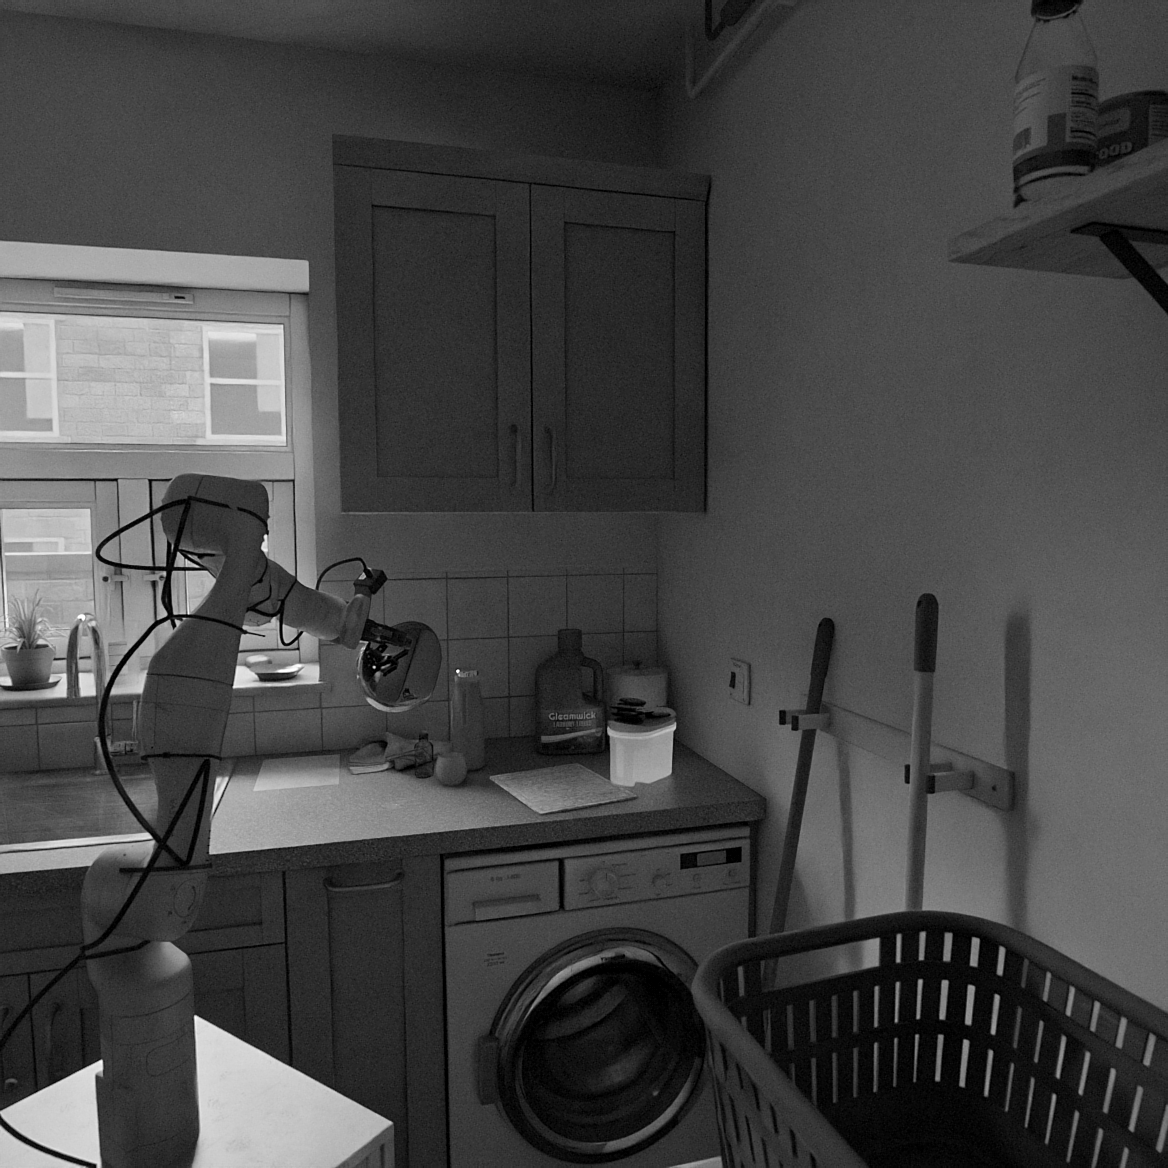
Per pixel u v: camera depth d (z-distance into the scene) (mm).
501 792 1718
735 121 1731
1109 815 912
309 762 1934
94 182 1830
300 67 1924
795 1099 566
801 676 1536
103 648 1827
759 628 1689
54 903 1379
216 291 2183
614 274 1821
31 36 1778
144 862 875
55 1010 1372
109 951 869
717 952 761
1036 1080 758
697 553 1978
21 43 1774
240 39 1887
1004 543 1052
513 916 1578
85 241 1833
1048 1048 750
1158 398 845
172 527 958
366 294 1682
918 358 1201
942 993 1181
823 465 1448
